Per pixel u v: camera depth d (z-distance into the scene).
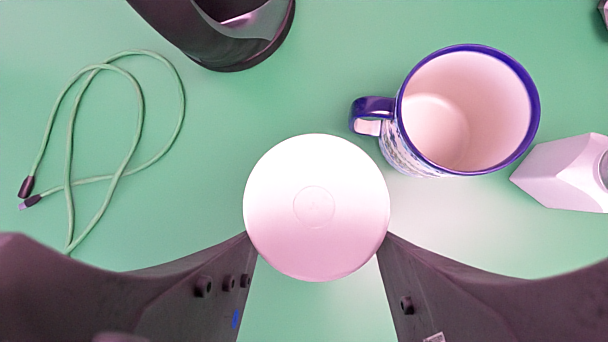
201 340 0.076
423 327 0.081
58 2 0.332
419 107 0.259
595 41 0.247
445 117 0.255
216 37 0.172
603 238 0.236
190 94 0.299
